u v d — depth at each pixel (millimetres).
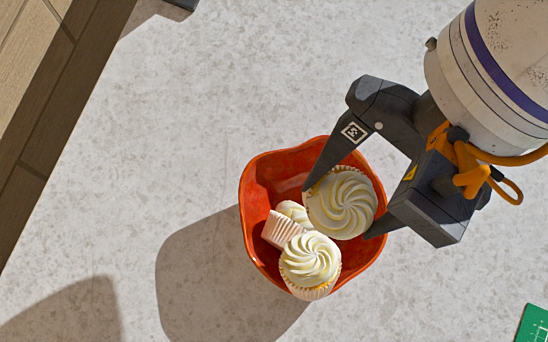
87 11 1106
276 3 855
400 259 788
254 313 775
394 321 773
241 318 774
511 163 455
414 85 832
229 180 808
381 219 579
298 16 851
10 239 1166
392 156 813
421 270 785
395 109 490
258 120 823
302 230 728
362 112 497
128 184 807
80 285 782
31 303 778
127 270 786
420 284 782
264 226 752
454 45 435
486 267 786
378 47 843
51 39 1024
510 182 511
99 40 1199
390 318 774
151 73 836
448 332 770
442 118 471
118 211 800
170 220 798
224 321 773
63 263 788
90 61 1198
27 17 931
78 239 793
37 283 783
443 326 772
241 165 811
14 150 1050
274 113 825
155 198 803
